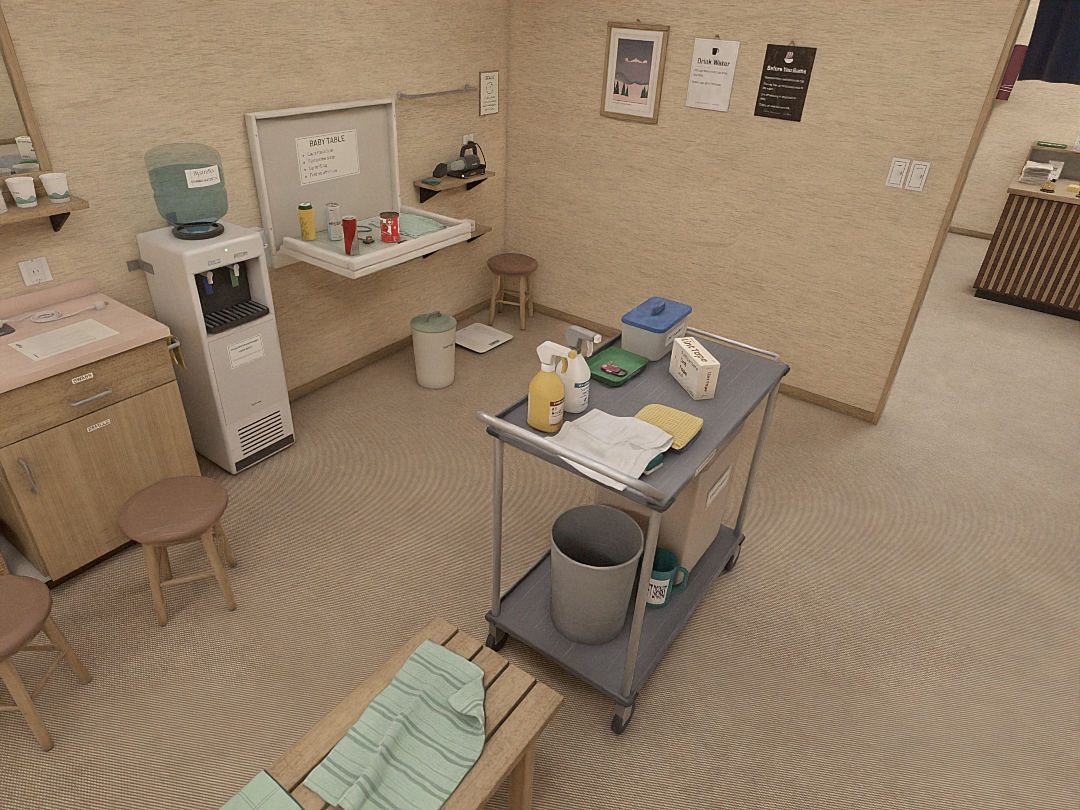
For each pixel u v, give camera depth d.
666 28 3.291
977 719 2.059
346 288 3.475
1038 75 2.765
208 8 2.497
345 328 3.560
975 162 6.187
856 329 3.349
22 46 2.098
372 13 3.064
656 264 3.847
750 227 3.454
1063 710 2.099
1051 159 5.860
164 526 2.041
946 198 2.915
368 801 1.336
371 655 2.159
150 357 2.278
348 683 2.070
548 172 4.021
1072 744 2.002
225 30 2.571
